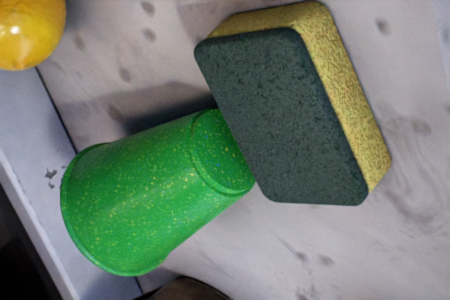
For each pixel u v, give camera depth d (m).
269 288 0.562
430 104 0.386
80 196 0.493
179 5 0.449
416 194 0.426
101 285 0.641
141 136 0.479
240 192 0.455
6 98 0.555
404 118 0.401
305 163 0.412
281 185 0.434
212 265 0.589
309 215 0.489
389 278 0.479
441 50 0.365
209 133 0.450
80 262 0.622
